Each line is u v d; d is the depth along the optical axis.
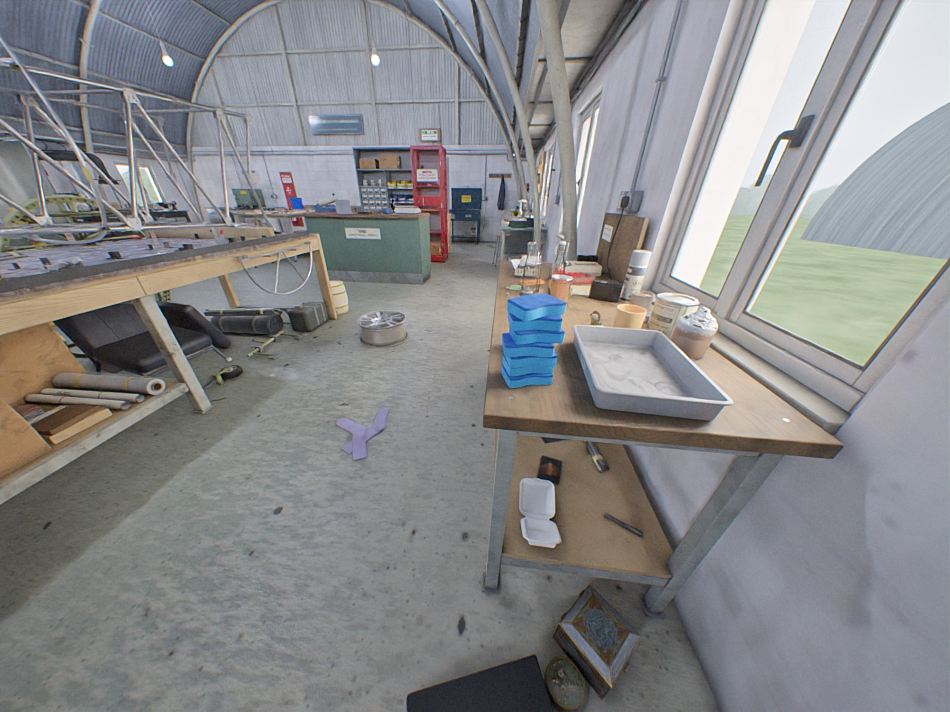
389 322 2.591
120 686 0.774
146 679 0.786
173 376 2.103
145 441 1.546
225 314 2.698
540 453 1.213
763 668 0.642
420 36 6.850
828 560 0.536
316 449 1.510
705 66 0.979
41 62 5.429
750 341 0.785
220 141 2.068
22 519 1.168
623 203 1.406
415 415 1.755
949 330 0.411
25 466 1.129
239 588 0.971
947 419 0.407
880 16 0.558
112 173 7.364
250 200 8.461
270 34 7.152
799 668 0.571
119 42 6.075
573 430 0.551
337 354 2.424
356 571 1.020
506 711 0.679
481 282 4.556
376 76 7.298
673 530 0.981
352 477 1.362
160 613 0.911
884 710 0.449
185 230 2.297
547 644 0.858
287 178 8.579
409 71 7.187
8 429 1.093
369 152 5.477
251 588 0.972
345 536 1.125
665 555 0.868
